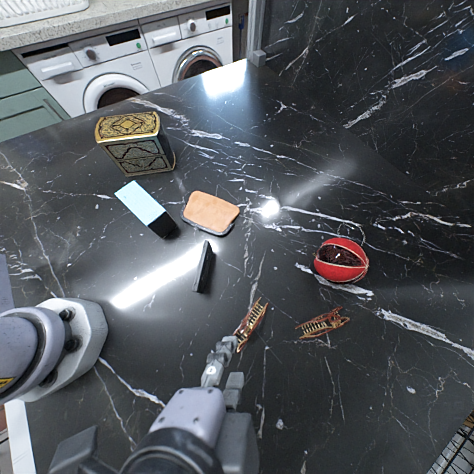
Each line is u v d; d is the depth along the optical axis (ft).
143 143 1.321
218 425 0.401
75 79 3.206
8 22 2.489
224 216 1.407
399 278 1.283
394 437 0.952
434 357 1.098
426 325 1.167
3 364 0.689
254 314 1.173
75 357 0.939
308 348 1.104
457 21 1.042
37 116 3.329
